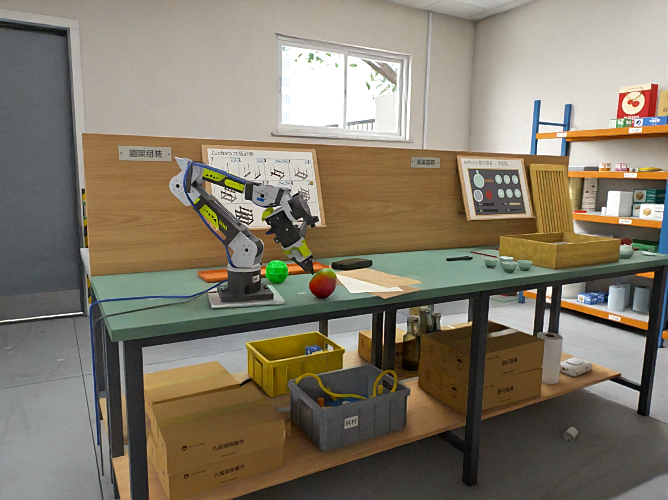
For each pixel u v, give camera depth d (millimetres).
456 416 2079
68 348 3219
